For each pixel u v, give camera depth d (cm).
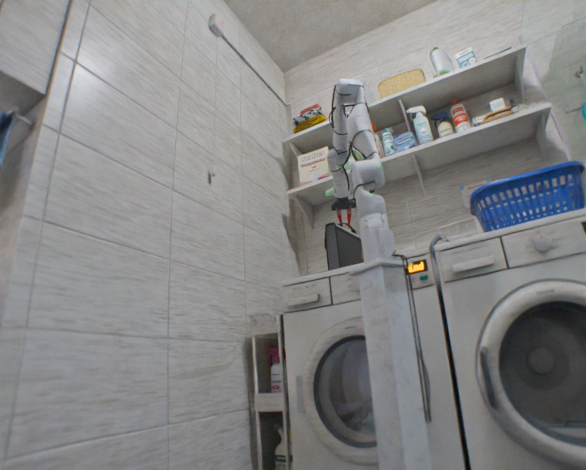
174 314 115.8
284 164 221.6
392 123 197.1
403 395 86.9
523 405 120.7
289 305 134.3
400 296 97.7
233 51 194.0
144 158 118.6
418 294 113.9
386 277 97.0
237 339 142.5
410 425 85.1
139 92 122.4
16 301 73.3
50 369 76.5
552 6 167.9
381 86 186.1
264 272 172.7
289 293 138.6
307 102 237.0
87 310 88.4
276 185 205.1
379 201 106.5
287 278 192.2
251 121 195.0
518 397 121.8
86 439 79.7
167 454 99.3
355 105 128.5
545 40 165.7
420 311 112.2
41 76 90.7
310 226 208.0
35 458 69.7
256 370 139.2
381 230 102.7
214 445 116.7
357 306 123.7
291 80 250.1
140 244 109.6
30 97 90.8
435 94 175.5
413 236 178.4
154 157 123.1
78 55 101.3
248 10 204.7
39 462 70.1
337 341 120.0
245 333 148.2
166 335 110.6
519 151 160.3
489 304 101.8
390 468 84.3
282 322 140.0
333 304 128.4
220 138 163.8
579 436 83.6
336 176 161.0
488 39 181.7
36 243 80.1
